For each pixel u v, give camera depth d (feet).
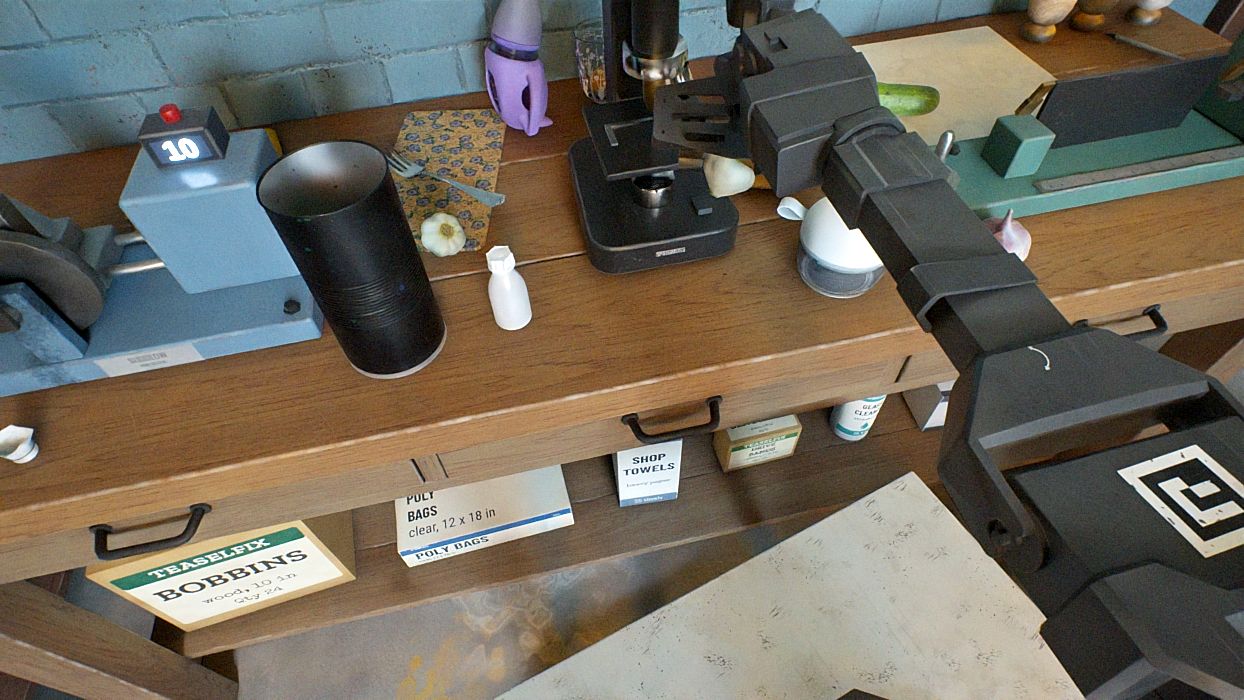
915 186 1.019
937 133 2.797
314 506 2.432
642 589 4.551
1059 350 0.806
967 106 2.918
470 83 3.142
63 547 2.281
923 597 2.018
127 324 2.139
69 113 2.856
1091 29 3.279
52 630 2.873
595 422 2.414
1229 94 2.423
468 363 2.107
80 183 2.823
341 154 1.812
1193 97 2.486
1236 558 0.635
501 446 2.399
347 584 3.993
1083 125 2.472
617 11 2.122
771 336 2.127
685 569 4.628
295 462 1.949
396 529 4.207
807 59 1.186
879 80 3.086
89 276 1.940
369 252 1.710
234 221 2.032
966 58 3.181
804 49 1.204
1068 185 2.382
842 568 2.084
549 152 2.829
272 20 2.753
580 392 2.017
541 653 4.313
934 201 0.998
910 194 1.008
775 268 2.324
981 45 3.254
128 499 1.909
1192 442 0.728
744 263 2.347
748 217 2.505
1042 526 0.686
